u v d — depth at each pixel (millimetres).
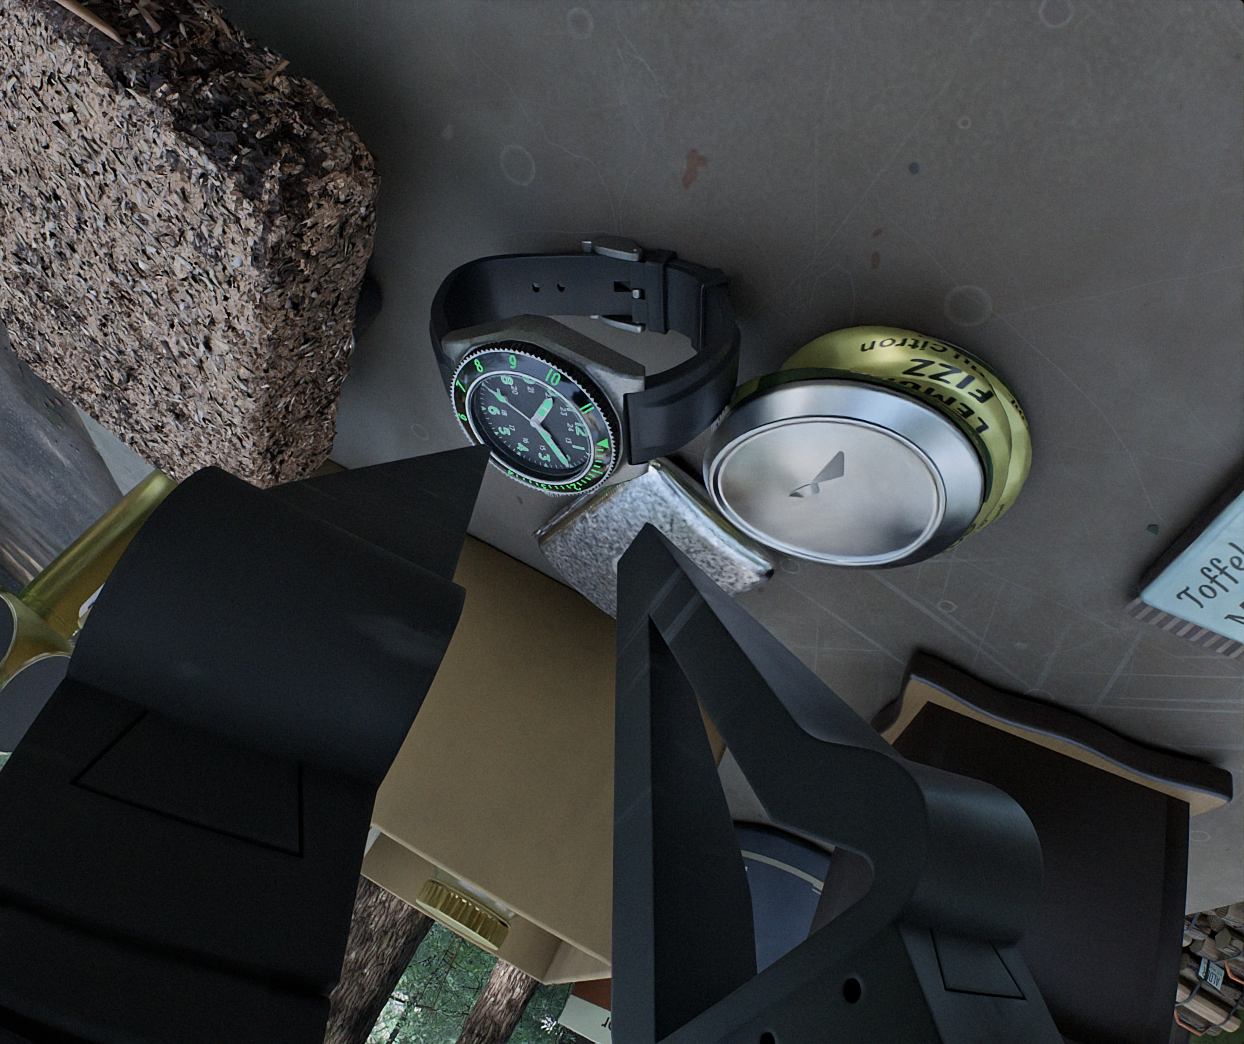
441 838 255
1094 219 130
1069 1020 175
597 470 152
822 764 71
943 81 126
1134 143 117
